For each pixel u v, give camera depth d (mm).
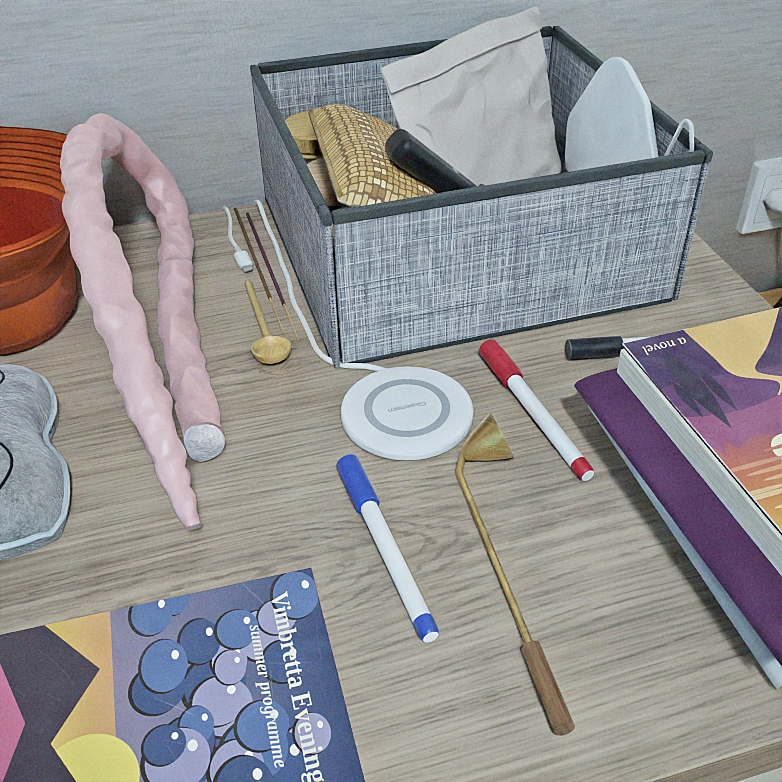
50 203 756
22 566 559
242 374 691
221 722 476
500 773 458
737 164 1041
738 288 764
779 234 1128
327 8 802
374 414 644
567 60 847
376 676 499
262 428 647
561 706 471
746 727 474
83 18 751
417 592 527
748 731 472
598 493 596
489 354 683
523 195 645
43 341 725
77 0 741
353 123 691
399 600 536
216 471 616
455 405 650
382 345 693
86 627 520
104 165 832
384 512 587
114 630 518
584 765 460
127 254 817
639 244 704
